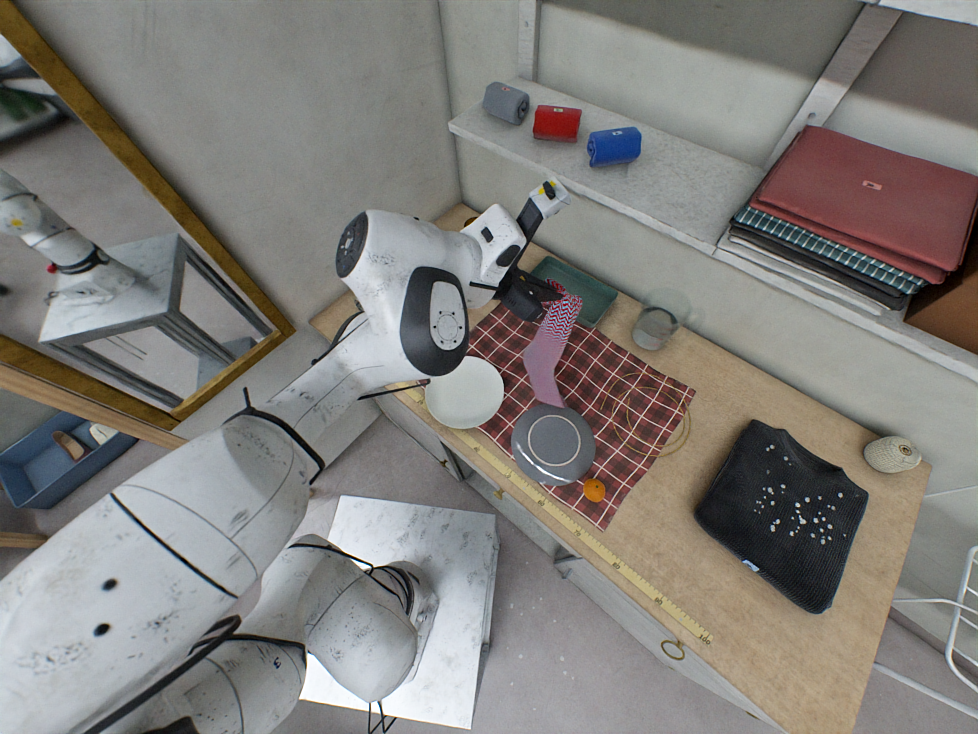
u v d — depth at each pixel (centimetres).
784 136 65.4
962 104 52.2
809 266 55.0
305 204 94.9
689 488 89.4
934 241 47.1
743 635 75.6
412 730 136.2
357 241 35.8
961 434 82.5
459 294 40.1
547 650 146.0
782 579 75.9
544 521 86.9
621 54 74.9
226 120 73.1
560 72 85.1
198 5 61.8
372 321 38.5
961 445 84.1
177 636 22.3
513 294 51.0
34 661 18.5
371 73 89.5
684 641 75.5
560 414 96.6
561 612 151.8
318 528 169.9
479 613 82.1
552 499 89.2
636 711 136.7
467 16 90.4
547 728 135.3
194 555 22.6
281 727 137.8
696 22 64.3
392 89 95.8
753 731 133.1
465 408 99.9
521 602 153.9
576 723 135.7
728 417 97.4
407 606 69.2
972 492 90.1
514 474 92.1
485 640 136.9
